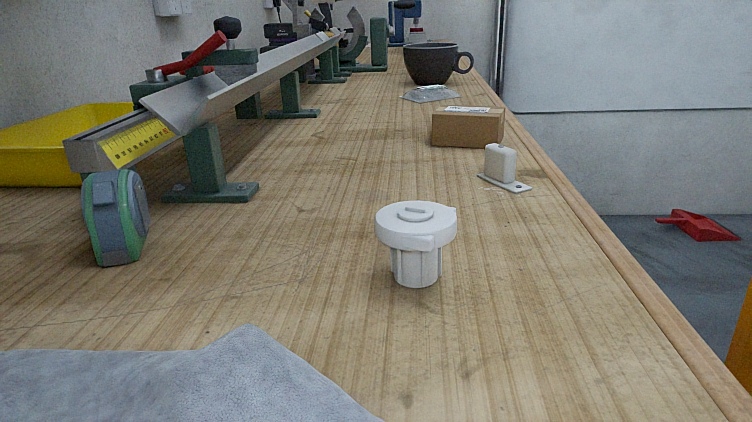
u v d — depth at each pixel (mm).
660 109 2318
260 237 410
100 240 365
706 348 264
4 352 260
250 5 1611
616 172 2456
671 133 2359
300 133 730
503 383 246
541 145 2430
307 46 1028
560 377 248
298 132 736
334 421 212
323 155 621
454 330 286
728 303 1801
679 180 2448
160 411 206
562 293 317
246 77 570
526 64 2270
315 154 626
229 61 555
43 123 659
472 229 409
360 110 864
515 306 306
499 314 299
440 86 947
